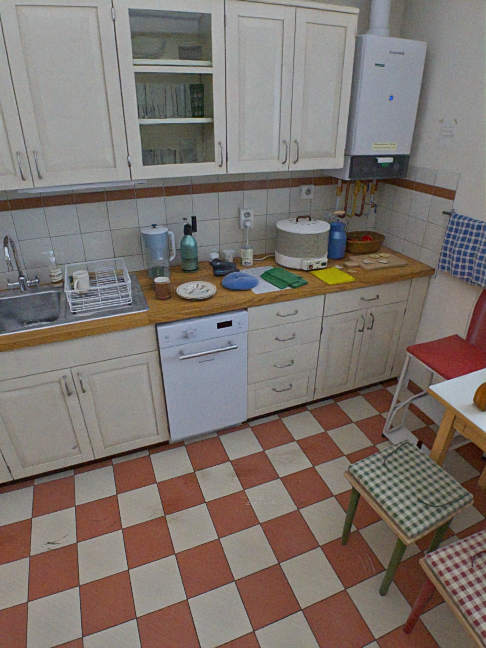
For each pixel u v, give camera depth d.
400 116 2.039
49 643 1.340
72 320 1.687
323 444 2.227
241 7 1.538
